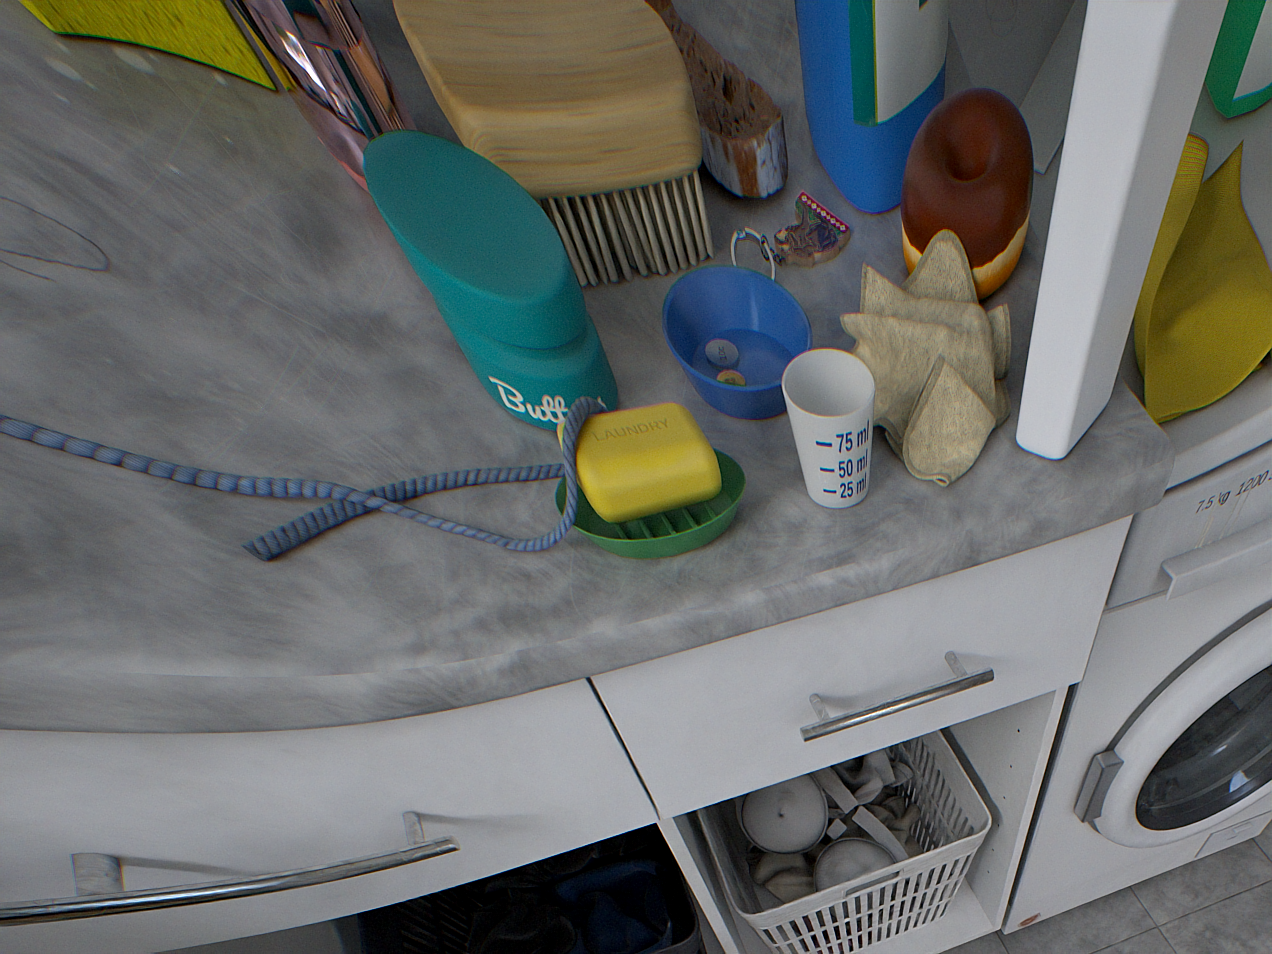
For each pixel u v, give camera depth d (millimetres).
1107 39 417
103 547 435
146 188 541
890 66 591
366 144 551
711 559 469
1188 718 850
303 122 585
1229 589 755
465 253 482
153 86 570
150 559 436
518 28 556
